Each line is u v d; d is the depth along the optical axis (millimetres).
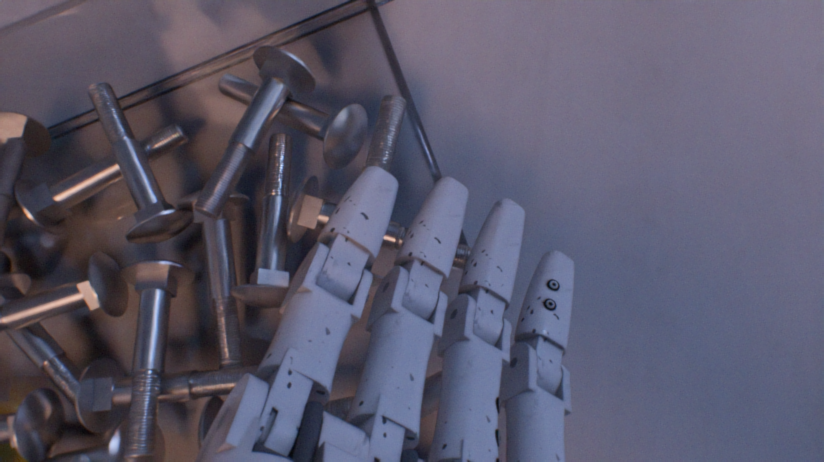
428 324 120
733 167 193
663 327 186
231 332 188
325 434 88
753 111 196
